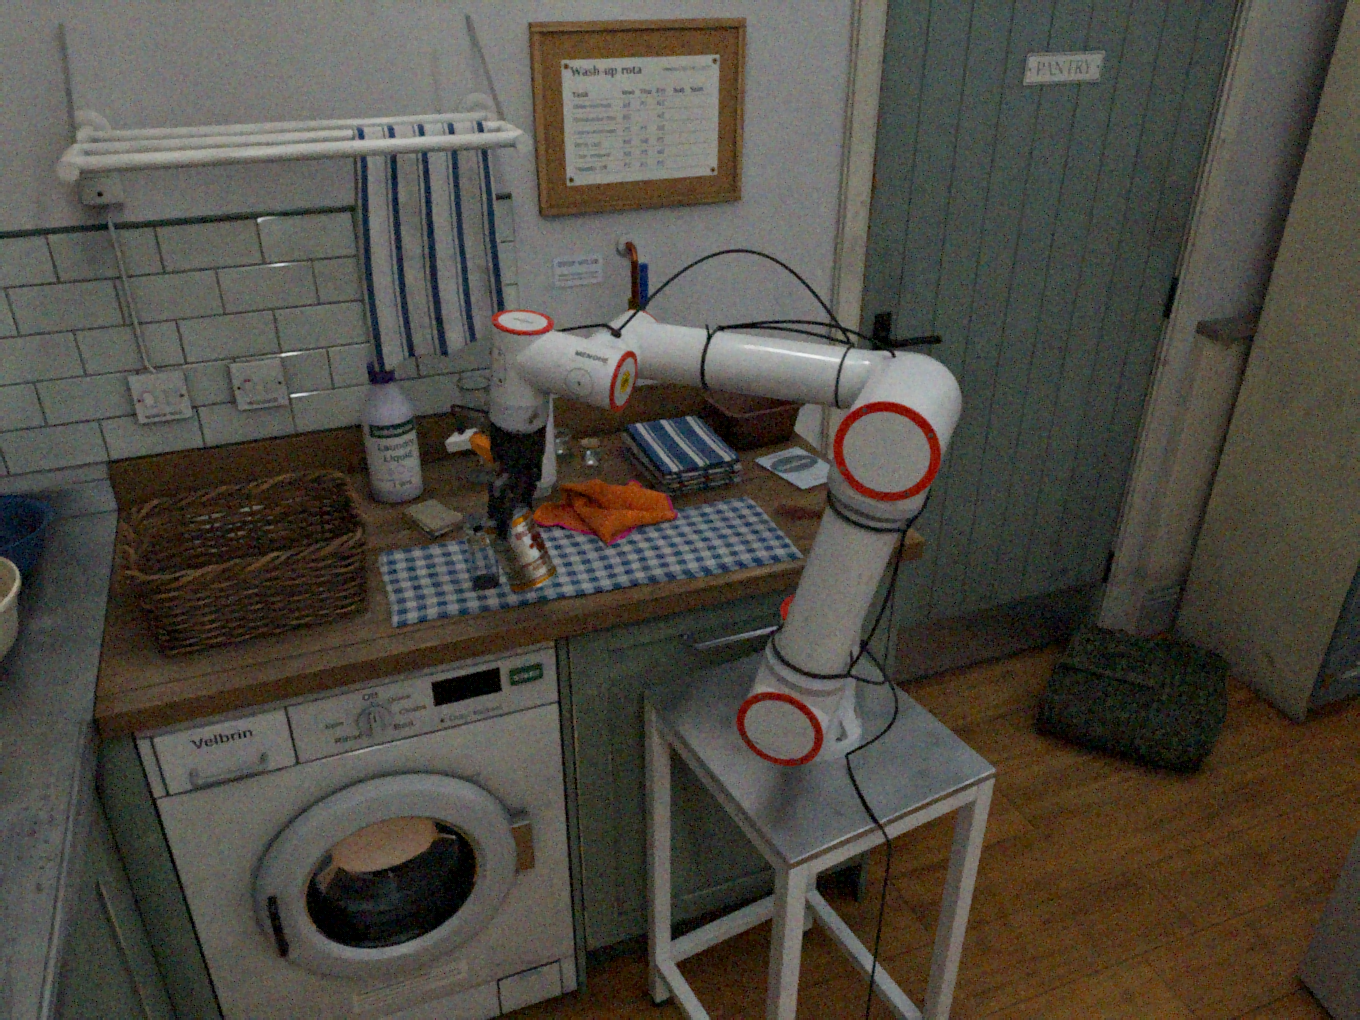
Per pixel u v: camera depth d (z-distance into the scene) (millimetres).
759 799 1472
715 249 2103
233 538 1685
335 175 1781
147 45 1600
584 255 2004
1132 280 2552
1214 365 2724
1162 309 2631
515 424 1378
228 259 1769
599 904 1954
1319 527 2607
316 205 1791
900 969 2103
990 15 2100
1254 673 2871
